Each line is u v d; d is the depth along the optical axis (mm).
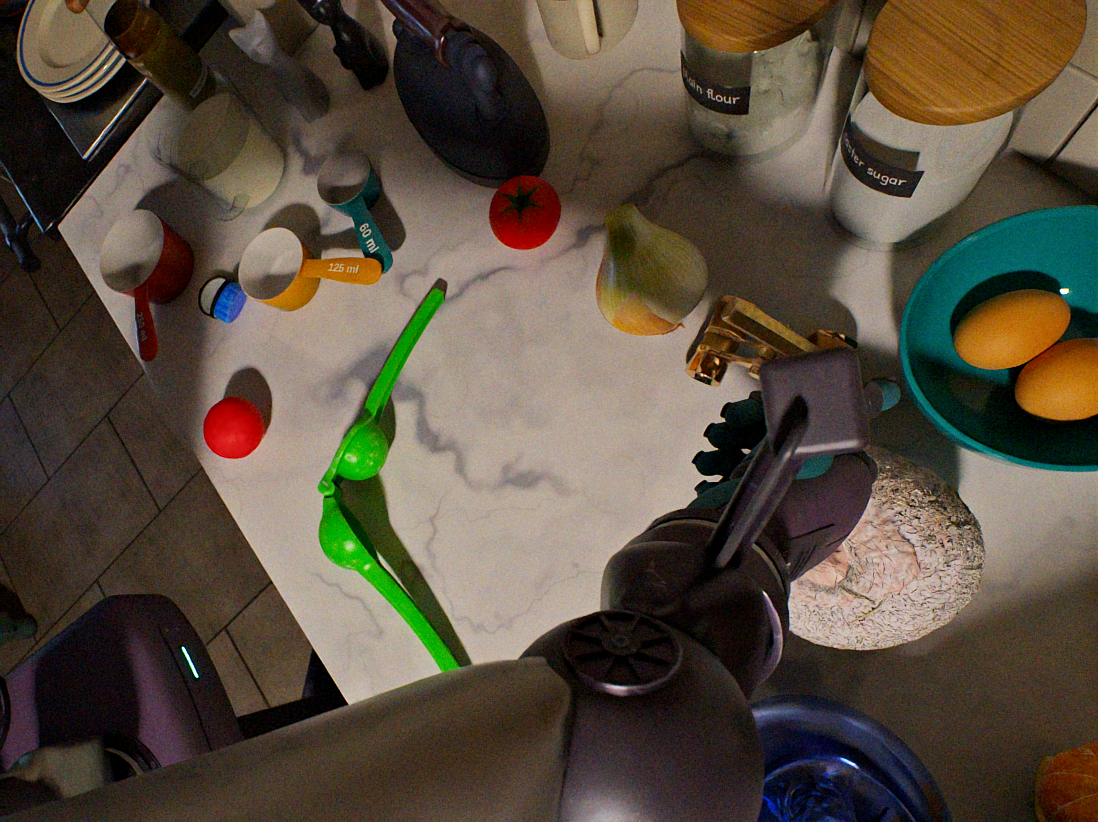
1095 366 356
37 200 834
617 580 209
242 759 162
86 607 1929
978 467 408
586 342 522
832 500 270
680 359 491
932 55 319
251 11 644
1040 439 387
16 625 1924
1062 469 342
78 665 577
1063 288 394
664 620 189
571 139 557
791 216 477
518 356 543
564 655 176
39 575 2031
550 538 507
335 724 169
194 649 598
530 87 539
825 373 157
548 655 183
